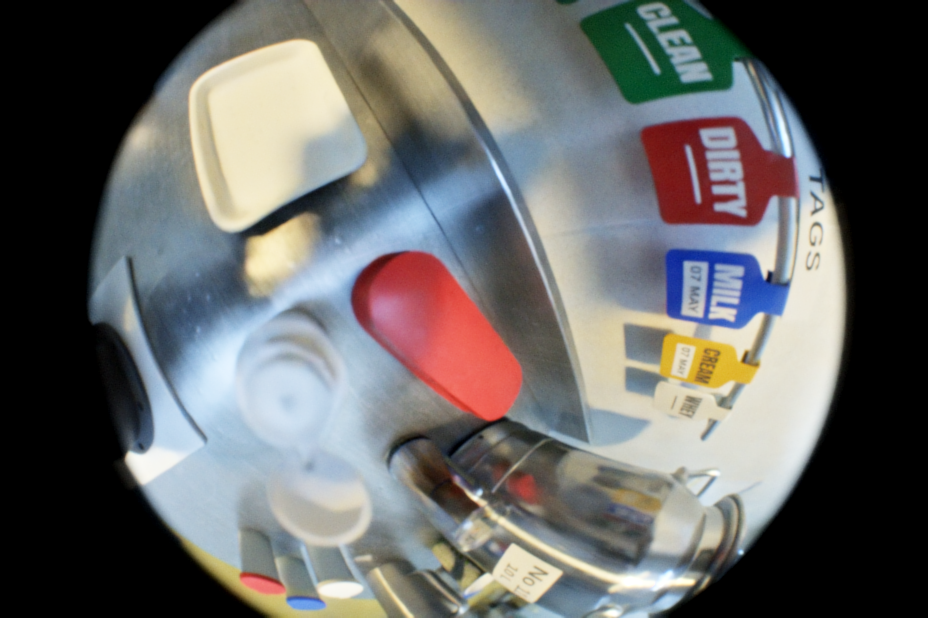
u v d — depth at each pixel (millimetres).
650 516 85
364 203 183
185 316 80
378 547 167
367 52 117
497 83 149
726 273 87
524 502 158
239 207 107
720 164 56
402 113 159
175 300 73
